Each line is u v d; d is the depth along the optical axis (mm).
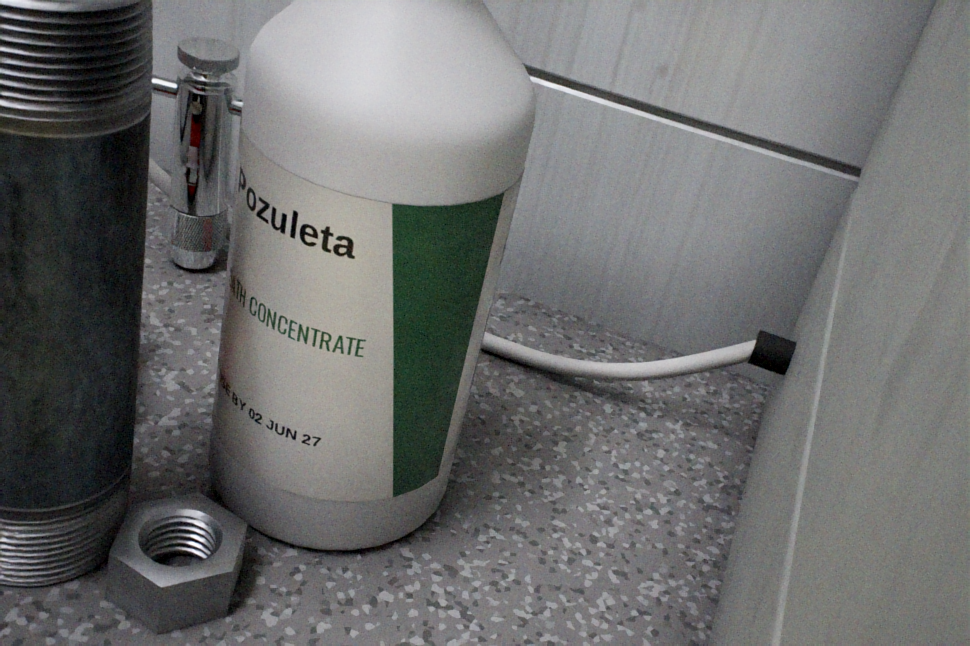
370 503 320
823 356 294
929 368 156
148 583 289
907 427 156
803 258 421
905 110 319
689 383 438
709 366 394
